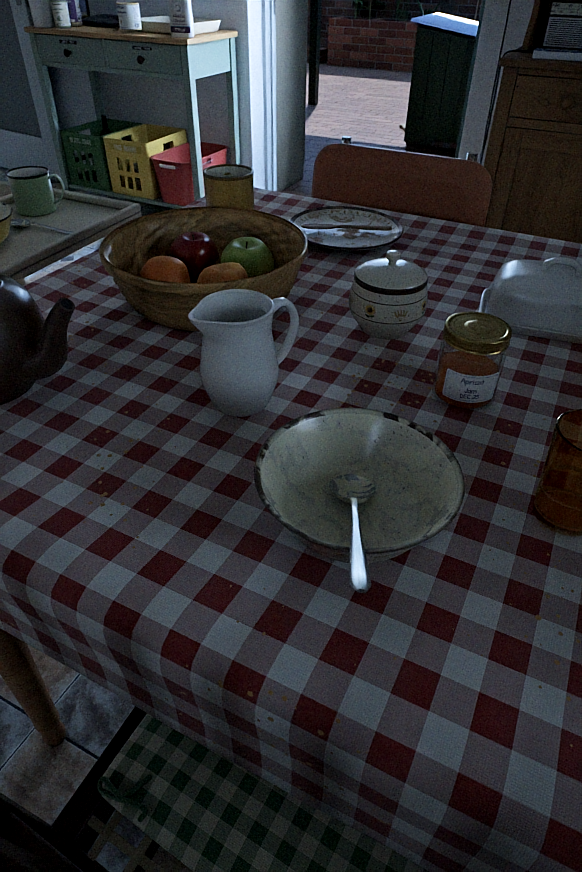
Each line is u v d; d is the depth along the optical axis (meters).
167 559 0.450
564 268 0.729
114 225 0.994
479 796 0.326
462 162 1.054
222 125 3.051
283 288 0.721
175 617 0.408
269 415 0.597
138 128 3.159
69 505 0.494
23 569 0.443
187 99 2.617
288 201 1.107
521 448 0.561
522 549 0.465
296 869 0.518
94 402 0.610
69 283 0.820
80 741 1.066
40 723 0.994
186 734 0.472
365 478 0.507
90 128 3.226
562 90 1.950
